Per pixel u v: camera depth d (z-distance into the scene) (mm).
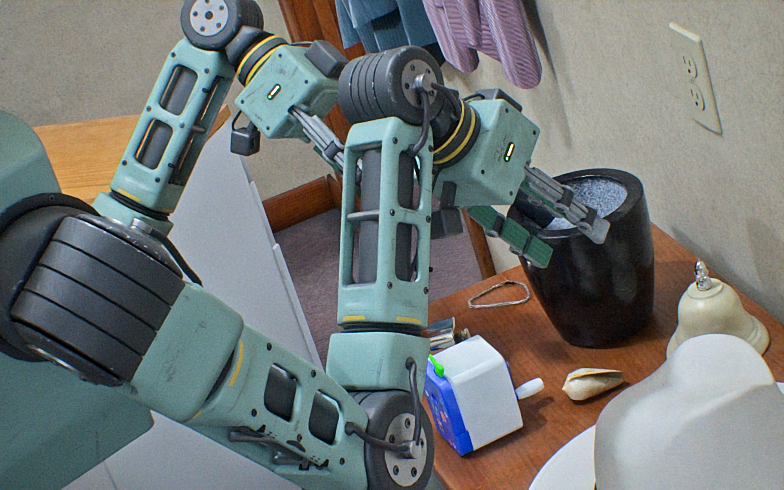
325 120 4089
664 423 1567
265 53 1794
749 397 1550
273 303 3089
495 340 1994
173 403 1257
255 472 3004
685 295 1825
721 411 1540
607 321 1890
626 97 2131
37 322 1194
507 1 2275
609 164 2296
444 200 1580
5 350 1292
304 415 1366
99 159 2937
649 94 2052
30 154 1280
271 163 4338
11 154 1290
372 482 1432
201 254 2894
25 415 1315
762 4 1659
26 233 1252
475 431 1795
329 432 1407
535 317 2013
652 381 1630
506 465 1774
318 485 1443
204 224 2907
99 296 1195
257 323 3038
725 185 1938
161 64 4159
